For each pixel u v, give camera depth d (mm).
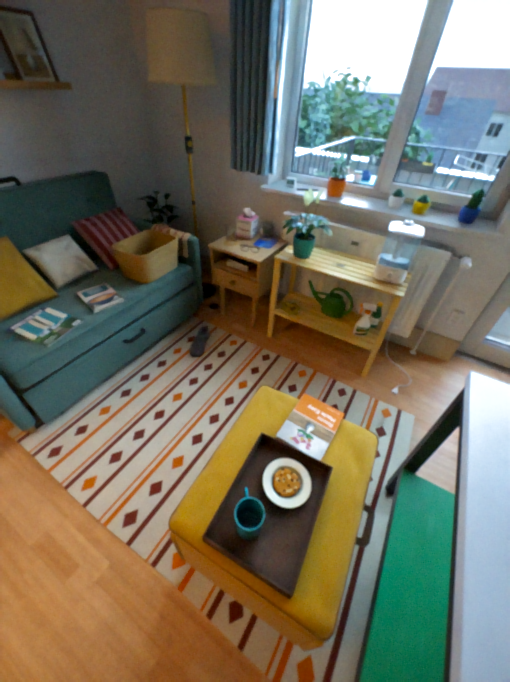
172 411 1606
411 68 1482
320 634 684
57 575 1067
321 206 1889
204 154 2125
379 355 2021
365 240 1739
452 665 440
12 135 1600
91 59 1777
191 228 2584
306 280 2108
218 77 1792
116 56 1886
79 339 1431
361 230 1795
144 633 965
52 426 1508
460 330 1856
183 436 1497
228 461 972
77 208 1833
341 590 740
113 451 1422
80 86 1781
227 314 2302
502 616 464
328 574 759
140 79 2068
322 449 1001
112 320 1559
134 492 1286
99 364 1597
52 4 1540
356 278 1560
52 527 1179
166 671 906
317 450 998
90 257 2003
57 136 1777
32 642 940
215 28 1659
